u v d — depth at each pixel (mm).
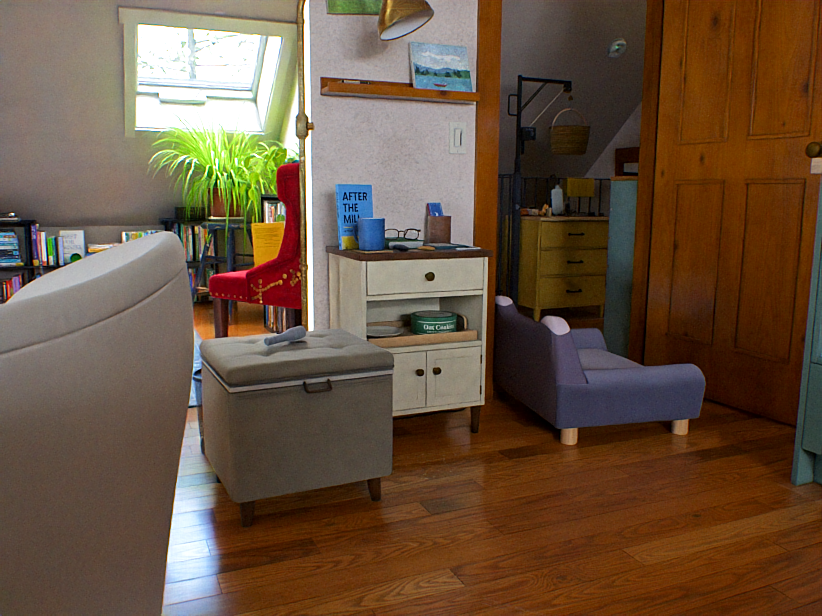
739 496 1899
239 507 1818
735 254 2628
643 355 3145
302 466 1724
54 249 4661
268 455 1680
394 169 2505
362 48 2393
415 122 2510
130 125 4293
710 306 2747
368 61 2409
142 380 834
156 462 906
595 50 4773
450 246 2320
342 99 2393
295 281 2632
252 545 1622
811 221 2350
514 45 4550
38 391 700
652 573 1510
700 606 1389
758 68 2487
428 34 2479
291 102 4400
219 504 1835
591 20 4528
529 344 2437
